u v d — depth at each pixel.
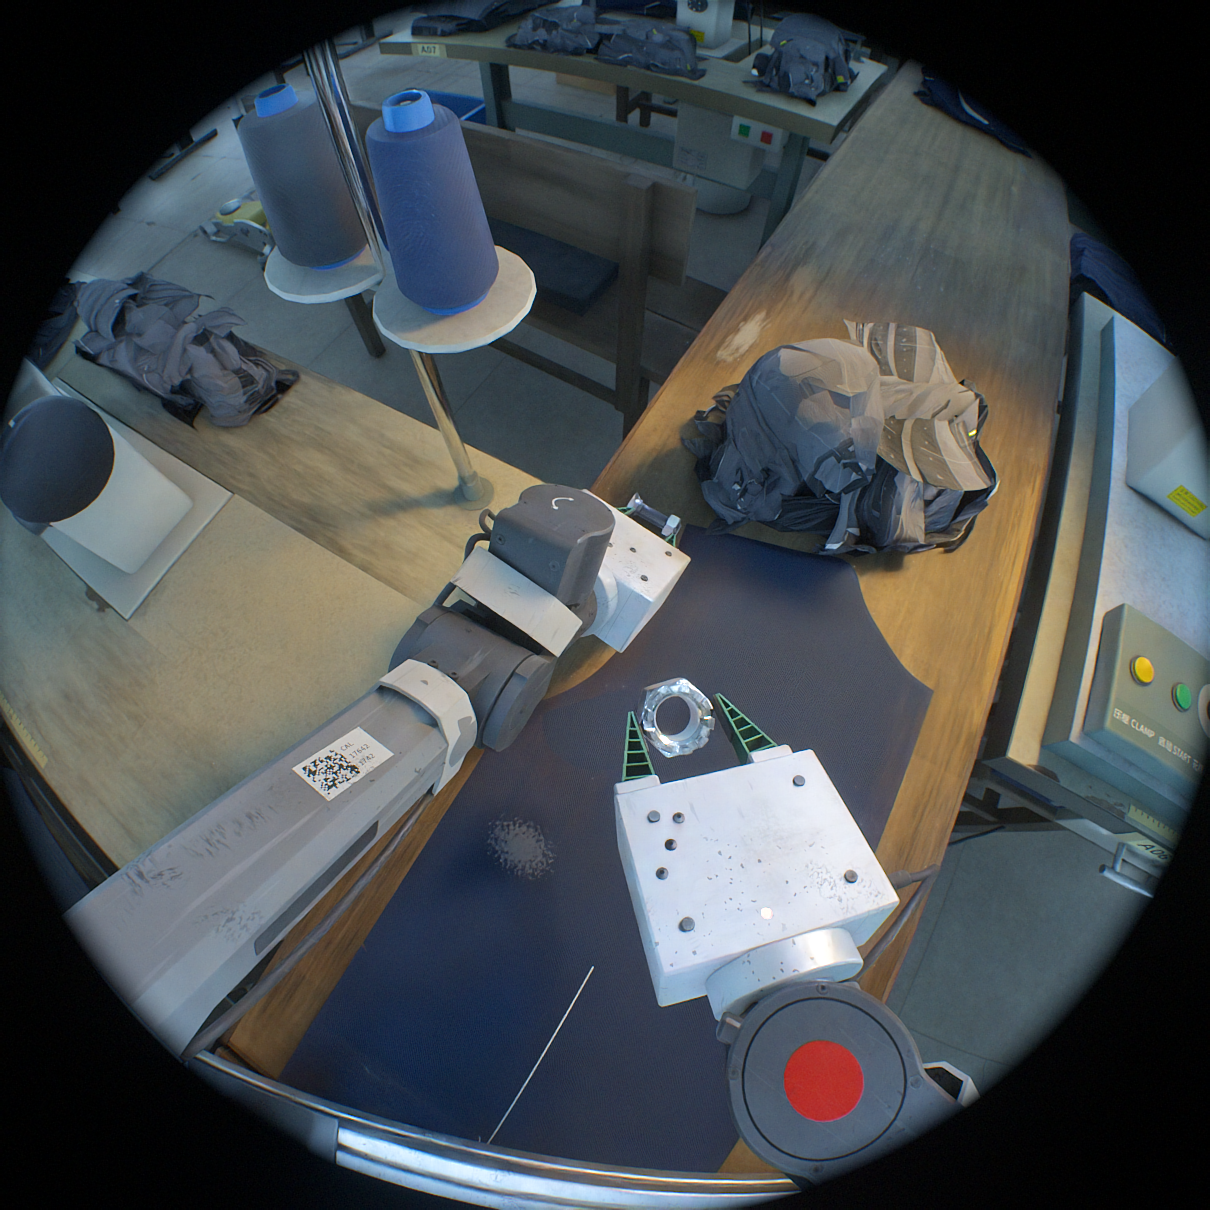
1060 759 0.471
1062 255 0.780
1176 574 0.503
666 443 0.607
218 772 0.469
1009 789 0.743
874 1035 0.143
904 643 0.517
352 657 0.512
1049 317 0.709
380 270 0.327
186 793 0.461
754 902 0.233
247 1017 0.390
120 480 0.483
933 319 0.693
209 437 0.616
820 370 0.424
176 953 0.131
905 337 0.490
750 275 0.720
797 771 0.284
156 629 0.522
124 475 0.484
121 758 0.471
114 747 0.475
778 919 0.226
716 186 1.851
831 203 0.797
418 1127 0.362
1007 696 0.521
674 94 1.005
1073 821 0.536
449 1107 0.370
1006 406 0.636
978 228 0.790
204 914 0.143
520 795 0.464
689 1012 0.400
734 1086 0.145
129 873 0.143
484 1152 0.345
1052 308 0.718
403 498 0.580
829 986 0.157
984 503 0.517
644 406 1.195
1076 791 0.459
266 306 1.774
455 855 0.445
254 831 0.171
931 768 0.471
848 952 0.214
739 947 0.219
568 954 0.417
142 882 0.143
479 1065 0.384
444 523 0.568
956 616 0.528
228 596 0.536
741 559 0.551
